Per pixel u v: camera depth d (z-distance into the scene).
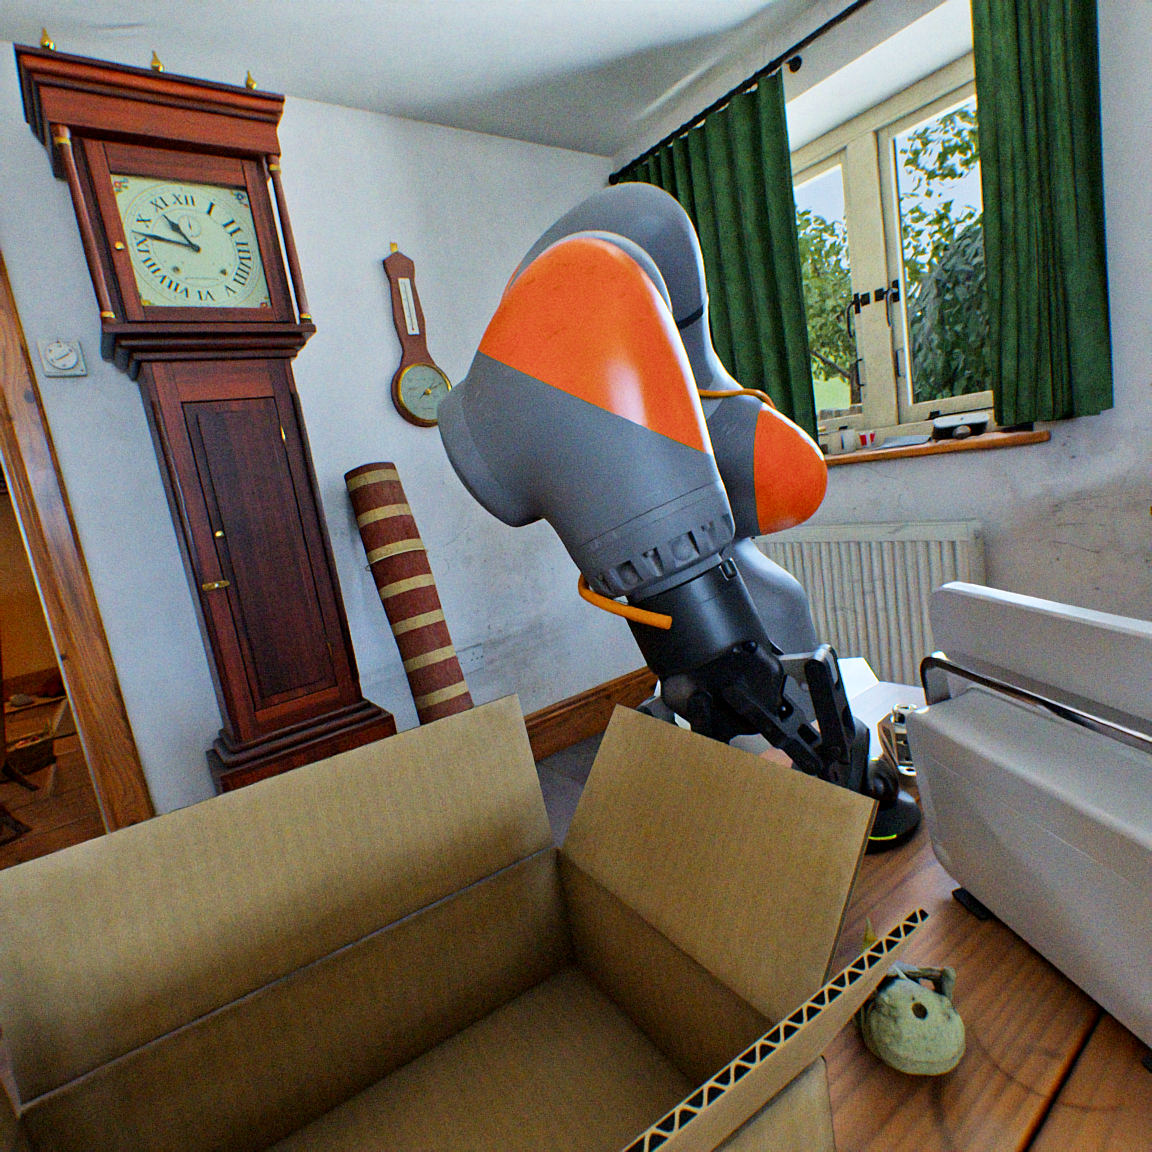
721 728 0.400
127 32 1.550
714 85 2.157
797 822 0.261
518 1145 0.281
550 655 2.478
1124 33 1.378
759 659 0.375
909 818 0.460
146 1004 0.272
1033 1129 0.261
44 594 1.579
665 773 0.327
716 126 2.106
